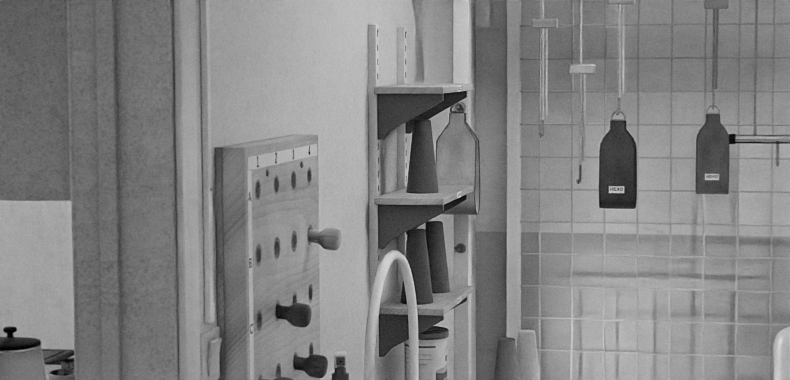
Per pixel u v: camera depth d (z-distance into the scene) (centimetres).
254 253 281.5
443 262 407.1
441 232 407.1
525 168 526.7
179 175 258.1
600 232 523.3
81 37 258.6
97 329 261.9
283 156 297.8
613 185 439.0
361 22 376.8
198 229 269.3
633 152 438.7
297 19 325.0
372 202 385.6
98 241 260.7
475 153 421.0
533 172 526.3
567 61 521.2
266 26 304.8
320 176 343.4
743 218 513.7
